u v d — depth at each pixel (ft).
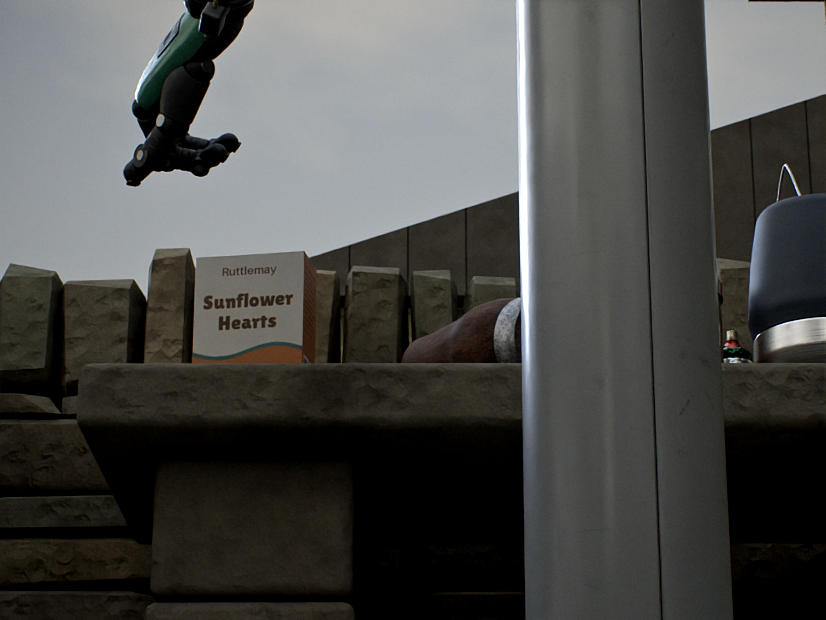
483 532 8.131
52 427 8.533
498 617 8.327
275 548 7.001
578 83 4.609
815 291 7.228
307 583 6.965
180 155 7.082
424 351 7.783
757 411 6.938
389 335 8.730
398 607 8.329
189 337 8.771
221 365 6.974
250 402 6.925
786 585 8.397
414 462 7.276
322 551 7.000
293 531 7.020
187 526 7.021
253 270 7.466
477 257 22.218
